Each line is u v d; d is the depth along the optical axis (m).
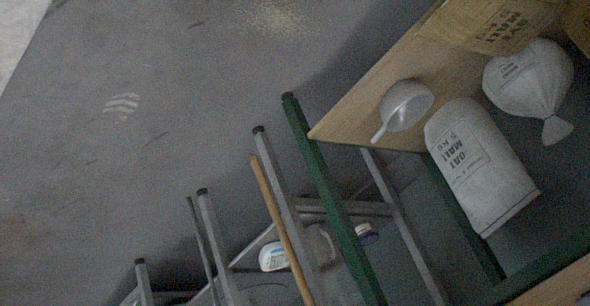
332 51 2.120
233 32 1.930
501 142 2.020
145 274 2.773
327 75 2.208
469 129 2.056
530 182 1.911
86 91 1.948
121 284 2.951
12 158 2.086
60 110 1.979
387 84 1.980
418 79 1.987
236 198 2.656
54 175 2.212
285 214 2.108
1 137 1.998
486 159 1.986
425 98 2.004
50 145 2.089
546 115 1.929
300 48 2.066
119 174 2.310
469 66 2.027
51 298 2.869
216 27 1.895
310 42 2.057
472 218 2.054
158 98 2.060
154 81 1.996
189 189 2.509
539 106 1.924
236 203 2.686
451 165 2.081
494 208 1.988
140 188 2.413
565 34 2.039
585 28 1.820
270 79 2.141
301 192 2.766
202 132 2.258
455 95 2.131
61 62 1.832
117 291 2.992
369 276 1.794
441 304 2.158
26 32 0.444
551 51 1.924
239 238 2.927
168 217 2.623
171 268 2.967
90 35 1.787
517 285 1.448
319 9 1.956
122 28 1.799
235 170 2.497
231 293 2.257
